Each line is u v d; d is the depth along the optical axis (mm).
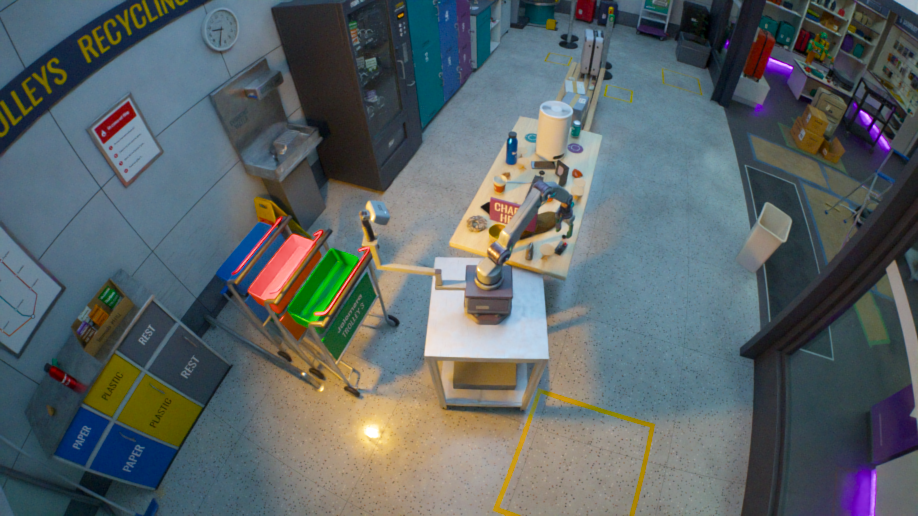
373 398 2404
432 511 1947
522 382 2285
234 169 2629
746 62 4314
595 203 3424
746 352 2332
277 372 2524
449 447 2190
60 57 1118
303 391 2436
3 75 861
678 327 2593
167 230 2194
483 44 4983
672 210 3339
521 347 1643
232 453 2141
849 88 4313
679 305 2708
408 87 3353
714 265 2919
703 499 1817
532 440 2189
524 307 1768
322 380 2487
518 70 5180
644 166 3749
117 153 1672
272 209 2776
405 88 3317
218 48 2068
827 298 1645
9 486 1034
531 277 1870
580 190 2080
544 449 2148
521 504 1949
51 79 1116
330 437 2238
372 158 3243
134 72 1609
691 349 2472
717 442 2031
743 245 2856
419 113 3914
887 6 940
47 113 1180
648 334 2581
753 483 1736
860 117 4907
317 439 2228
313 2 2257
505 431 2237
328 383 2473
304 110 3098
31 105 1057
